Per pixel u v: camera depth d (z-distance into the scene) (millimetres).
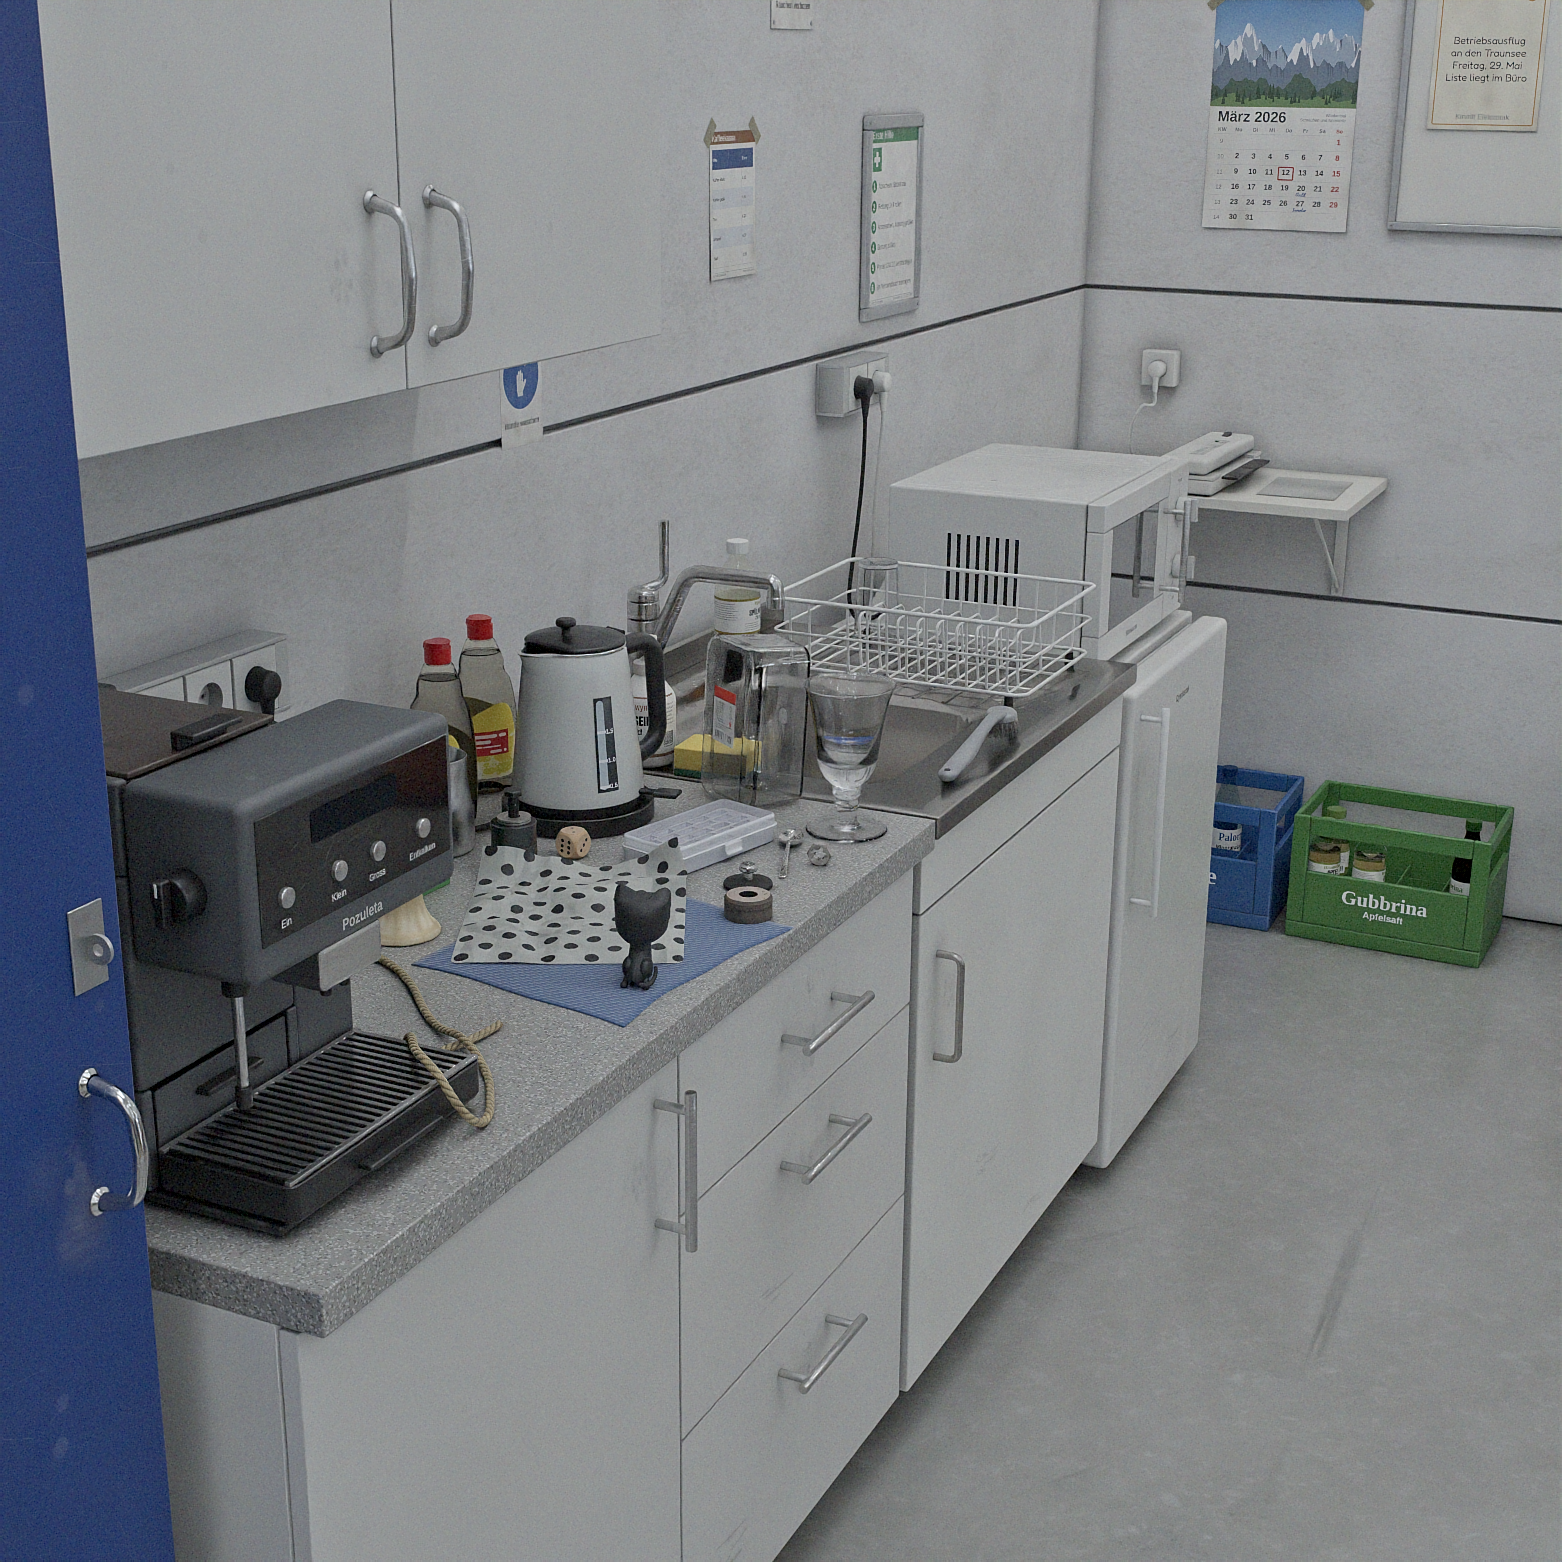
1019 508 3453
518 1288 1959
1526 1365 3193
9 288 1362
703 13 3177
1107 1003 3569
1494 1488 2917
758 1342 2467
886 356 3814
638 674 2834
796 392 3629
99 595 2235
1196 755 3805
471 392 2781
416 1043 1897
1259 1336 3260
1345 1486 2919
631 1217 2140
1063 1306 3334
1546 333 4494
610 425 3103
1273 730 4966
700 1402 2348
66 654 1450
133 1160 1520
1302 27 4535
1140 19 4670
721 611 3222
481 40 2137
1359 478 4697
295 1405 1686
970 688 3134
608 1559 2200
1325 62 4534
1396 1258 3475
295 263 1933
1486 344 4549
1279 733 4962
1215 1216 3597
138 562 2279
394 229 2054
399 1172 1818
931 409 4167
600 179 2369
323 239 1963
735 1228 2367
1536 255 4462
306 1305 1649
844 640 3484
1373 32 4480
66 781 1467
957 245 4170
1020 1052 3171
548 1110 1927
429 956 2250
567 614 3069
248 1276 1667
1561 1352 3225
